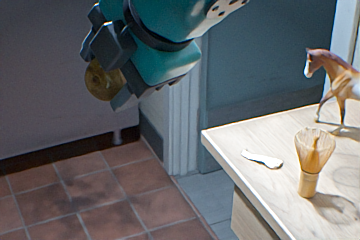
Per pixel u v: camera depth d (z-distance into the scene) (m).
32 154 2.601
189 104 2.270
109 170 2.510
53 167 2.530
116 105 0.589
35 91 2.196
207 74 2.157
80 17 2.074
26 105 2.218
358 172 0.964
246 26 2.090
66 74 2.202
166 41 0.499
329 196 0.920
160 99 2.362
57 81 2.206
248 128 1.056
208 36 2.051
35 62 2.119
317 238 0.853
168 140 2.363
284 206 0.904
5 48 2.036
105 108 2.368
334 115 1.089
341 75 0.963
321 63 0.965
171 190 2.407
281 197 0.919
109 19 0.526
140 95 0.544
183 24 0.467
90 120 2.376
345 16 1.158
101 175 2.484
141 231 2.239
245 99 2.309
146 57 0.513
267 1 2.055
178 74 0.542
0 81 2.111
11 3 1.937
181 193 2.396
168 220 2.280
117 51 0.505
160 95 2.350
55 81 2.202
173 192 2.398
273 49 2.208
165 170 2.505
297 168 0.971
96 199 2.370
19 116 2.236
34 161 2.564
